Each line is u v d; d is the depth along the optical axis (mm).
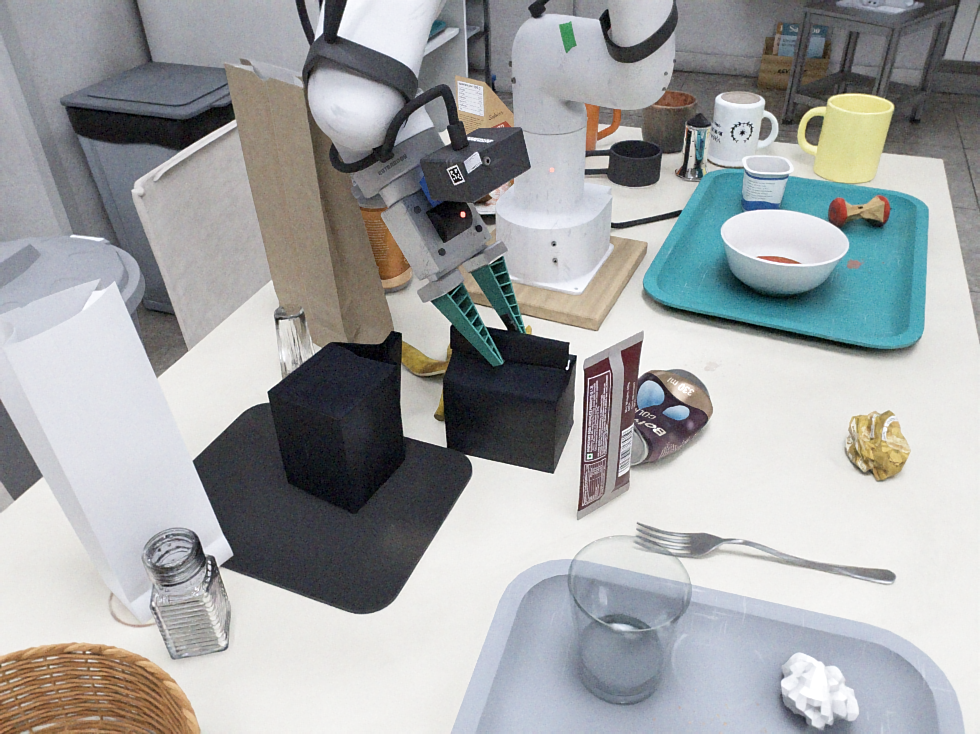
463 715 507
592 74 785
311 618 595
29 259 1482
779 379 817
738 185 1182
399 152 616
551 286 931
